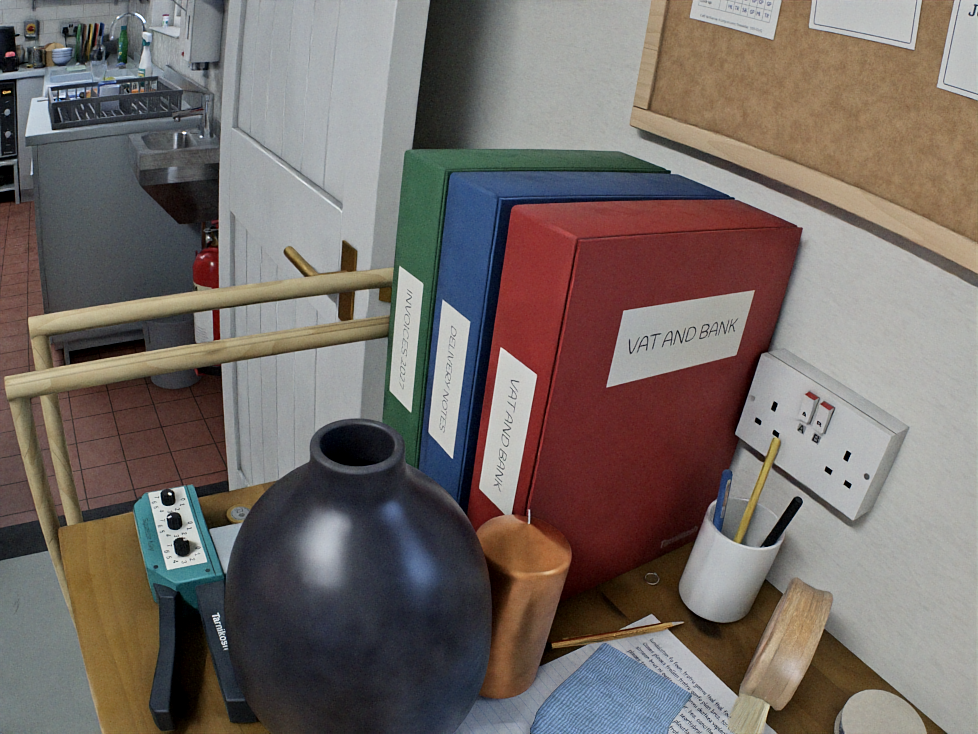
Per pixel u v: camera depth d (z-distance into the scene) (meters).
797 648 0.480
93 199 2.298
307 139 1.075
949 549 0.528
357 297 0.966
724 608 0.629
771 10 0.568
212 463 2.163
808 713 0.549
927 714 0.549
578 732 0.517
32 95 3.804
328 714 0.382
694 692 0.565
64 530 0.617
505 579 0.486
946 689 0.532
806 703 0.559
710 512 0.647
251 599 0.383
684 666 0.591
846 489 0.577
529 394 0.527
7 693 1.292
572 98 0.839
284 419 1.392
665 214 0.546
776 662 0.479
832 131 0.551
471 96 1.014
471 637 0.412
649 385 0.567
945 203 0.477
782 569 0.690
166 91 2.316
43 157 2.117
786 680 0.473
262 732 0.480
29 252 3.415
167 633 0.504
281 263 1.223
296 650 0.370
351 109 0.898
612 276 0.486
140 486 2.008
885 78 0.495
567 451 0.546
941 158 0.471
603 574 0.667
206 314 2.084
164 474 2.077
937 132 0.469
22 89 3.745
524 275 0.509
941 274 0.506
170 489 0.621
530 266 0.502
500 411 0.562
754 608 0.663
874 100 0.509
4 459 1.977
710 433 0.658
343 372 1.051
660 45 0.687
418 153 0.616
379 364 0.999
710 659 0.601
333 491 0.380
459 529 0.421
